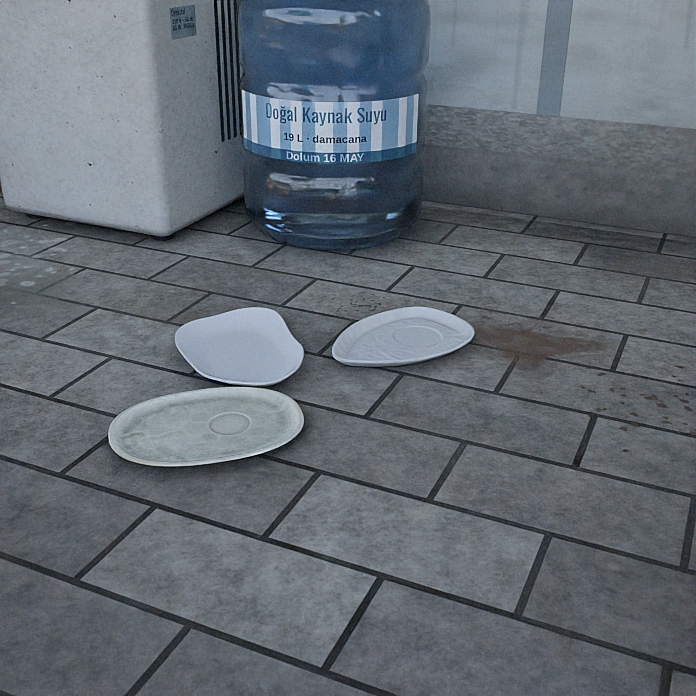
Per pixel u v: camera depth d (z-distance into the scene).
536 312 1.060
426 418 0.834
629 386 0.894
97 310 1.054
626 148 1.305
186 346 0.939
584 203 1.365
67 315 1.040
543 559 0.652
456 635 0.582
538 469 0.758
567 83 1.302
